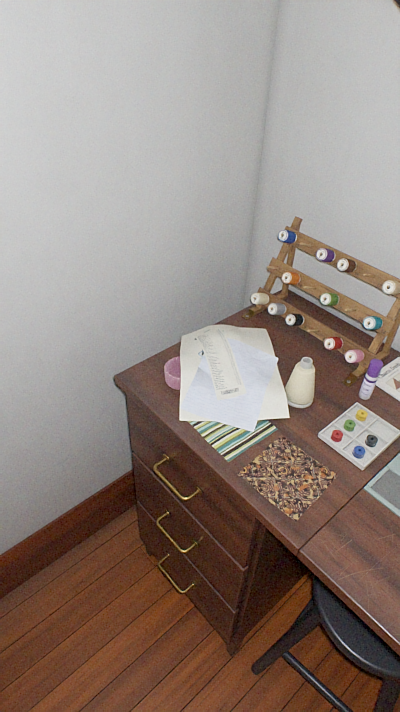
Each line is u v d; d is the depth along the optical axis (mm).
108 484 1464
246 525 822
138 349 1226
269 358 1011
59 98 767
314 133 1024
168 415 904
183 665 1253
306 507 766
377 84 883
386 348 1043
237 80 990
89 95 798
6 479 1147
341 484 803
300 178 1100
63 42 728
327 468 825
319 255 997
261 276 1339
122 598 1375
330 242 1112
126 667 1244
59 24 712
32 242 868
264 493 782
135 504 1606
